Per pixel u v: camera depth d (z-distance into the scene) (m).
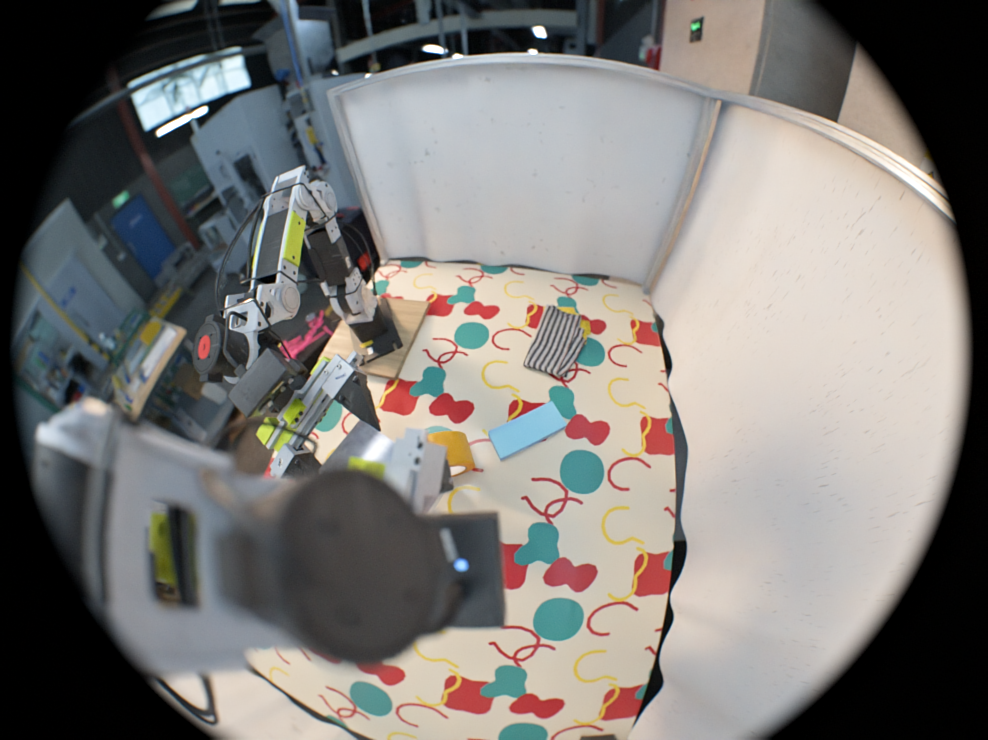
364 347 0.653
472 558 0.110
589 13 2.270
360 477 0.070
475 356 0.655
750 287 0.314
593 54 3.999
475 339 0.685
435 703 0.204
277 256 0.300
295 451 0.257
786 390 0.235
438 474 0.198
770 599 0.122
